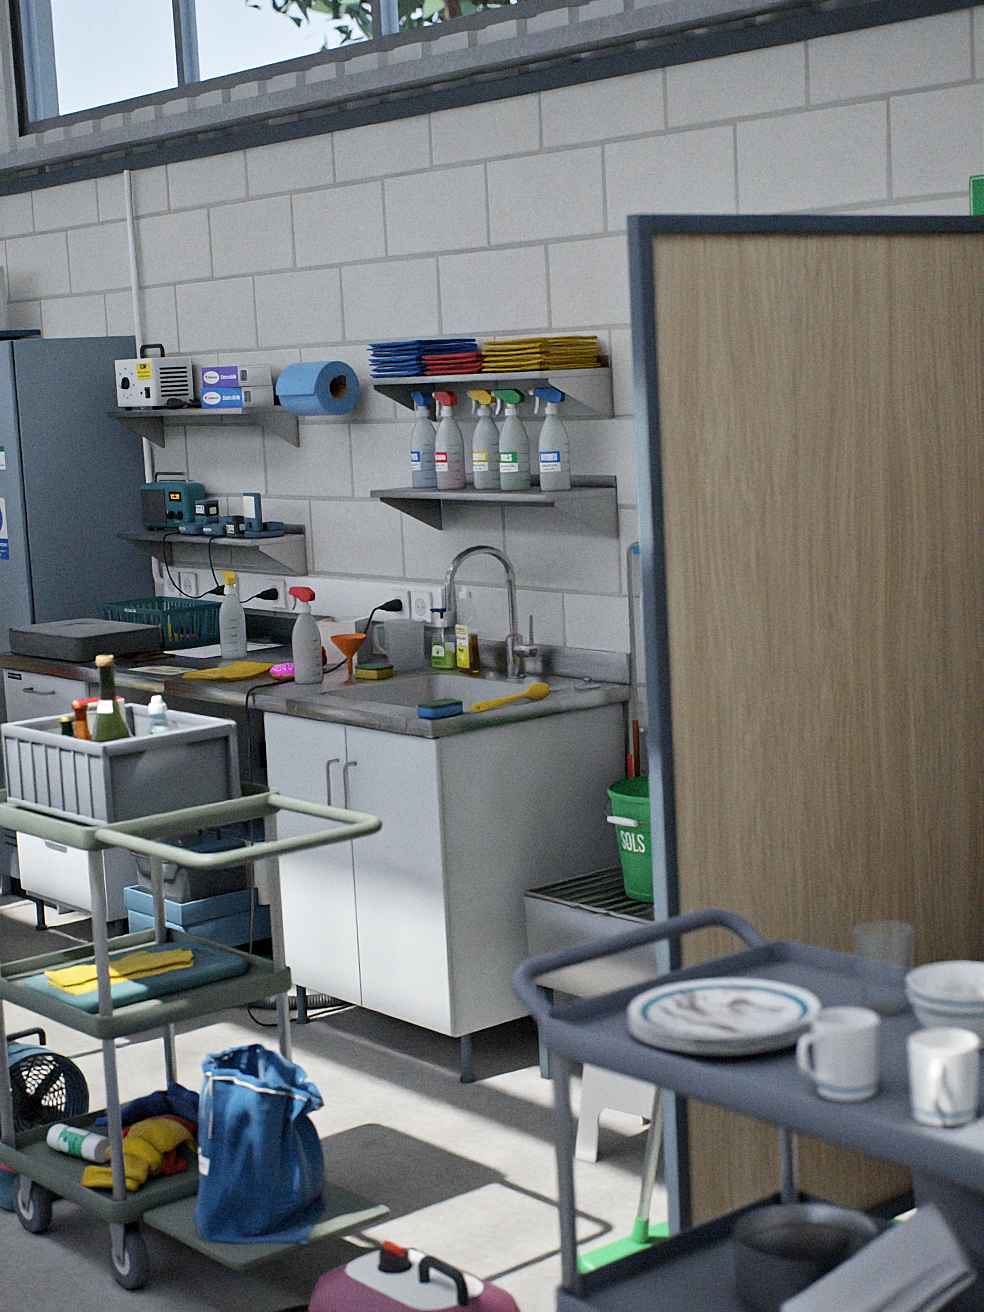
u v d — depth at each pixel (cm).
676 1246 287.0
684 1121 359.1
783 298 361.5
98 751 399.1
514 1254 418.8
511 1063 532.3
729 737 360.8
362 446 619.1
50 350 686.8
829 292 368.7
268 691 562.9
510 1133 484.3
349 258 612.8
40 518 688.8
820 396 369.2
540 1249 420.5
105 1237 437.3
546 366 522.6
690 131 504.5
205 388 650.3
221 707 663.6
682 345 347.0
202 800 415.3
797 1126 234.7
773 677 366.7
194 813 406.4
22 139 759.4
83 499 698.3
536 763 526.7
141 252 698.4
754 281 356.7
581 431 546.7
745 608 361.0
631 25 497.9
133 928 633.9
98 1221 445.8
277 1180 390.1
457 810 511.6
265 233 643.1
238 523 645.9
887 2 455.1
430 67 555.5
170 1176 422.5
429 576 602.7
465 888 515.0
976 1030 252.5
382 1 598.7
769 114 485.1
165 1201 408.6
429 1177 460.6
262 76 646.0
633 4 523.1
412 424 600.0
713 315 351.1
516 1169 462.6
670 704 349.8
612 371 535.2
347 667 600.3
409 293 593.6
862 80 463.5
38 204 746.5
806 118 476.8
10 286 769.5
